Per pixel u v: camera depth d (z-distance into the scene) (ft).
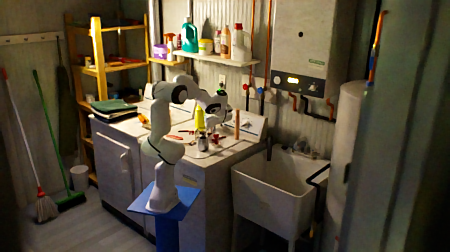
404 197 2.808
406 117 2.605
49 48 10.836
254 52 9.016
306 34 6.994
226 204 8.456
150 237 9.925
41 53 10.704
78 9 11.174
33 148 11.252
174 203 7.112
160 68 11.372
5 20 9.800
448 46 2.355
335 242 6.770
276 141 9.290
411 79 2.517
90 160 12.685
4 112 10.317
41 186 11.761
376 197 2.962
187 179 8.050
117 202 10.671
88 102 11.700
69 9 10.974
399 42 2.543
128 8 11.914
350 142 6.052
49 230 10.402
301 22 6.997
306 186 8.482
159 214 6.821
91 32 10.106
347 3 6.748
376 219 2.970
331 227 6.818
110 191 10.785
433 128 2.568
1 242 0.509
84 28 10.270
